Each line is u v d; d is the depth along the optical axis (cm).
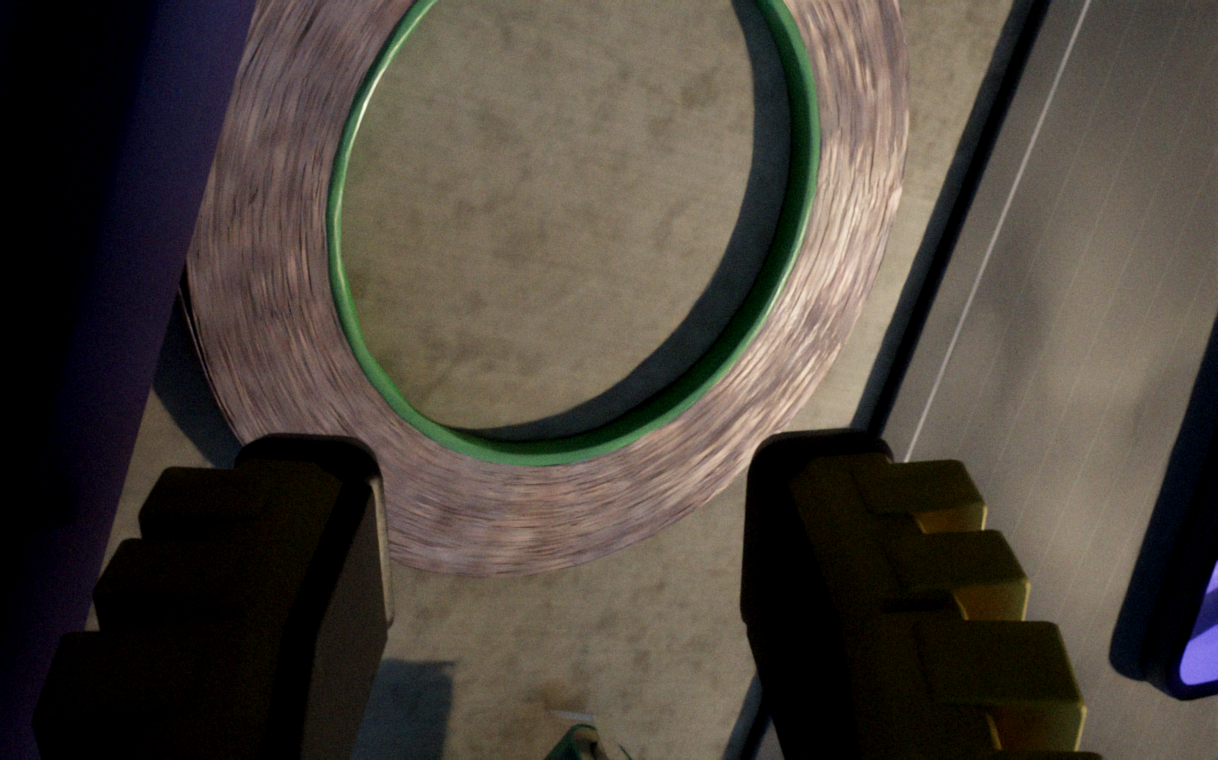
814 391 25.1
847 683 11.8
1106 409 29.8
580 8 20.7
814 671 11.9
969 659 11.7
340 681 13.2
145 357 14.9
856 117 23.4
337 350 20.1
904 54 23.5
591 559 23.9
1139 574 32.6
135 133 14.1
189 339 19.2
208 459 20.2
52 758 11.4
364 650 14.0
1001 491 29.0
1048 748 11.5
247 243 18.9
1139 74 26.8
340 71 18.7
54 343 14.6
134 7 14.0
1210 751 37.1
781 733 13.7
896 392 26.5
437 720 24.0
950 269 26.0
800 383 24.9
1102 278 28.3
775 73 22.9
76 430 14.8
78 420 14.8
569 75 21.0
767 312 23.9
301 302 19.6
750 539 14.7
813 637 12.3
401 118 19.9
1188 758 36.7
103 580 12.5
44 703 11.3
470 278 21.4
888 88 23.6
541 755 25.5
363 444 14.4
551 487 22.9
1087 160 26.9
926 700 11.4
